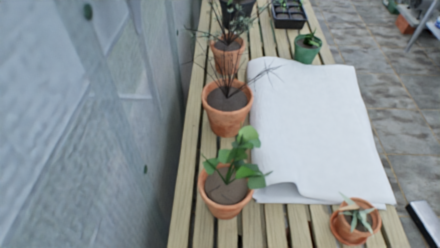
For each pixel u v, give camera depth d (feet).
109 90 1.495
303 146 2.745
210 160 1.939
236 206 1.929
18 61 1.863
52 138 2.291
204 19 4.400
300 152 2.687
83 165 5.611
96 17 2.931
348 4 10.518
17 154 1.908
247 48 3.890
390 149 6.006
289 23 4.139
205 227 2.222
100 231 4.761
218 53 3.177
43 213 4.945
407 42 8.835
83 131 6.209
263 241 3.745
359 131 2.864
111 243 4.633
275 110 2.940
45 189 5.256
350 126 2.911
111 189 5.289
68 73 2.437
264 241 3.746
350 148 2.735
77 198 5.147
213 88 2.755
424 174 5.601
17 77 1.856
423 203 4.944
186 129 2.893
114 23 3.356
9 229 1.943
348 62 8.064
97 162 5.676
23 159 1.972
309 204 2.370
